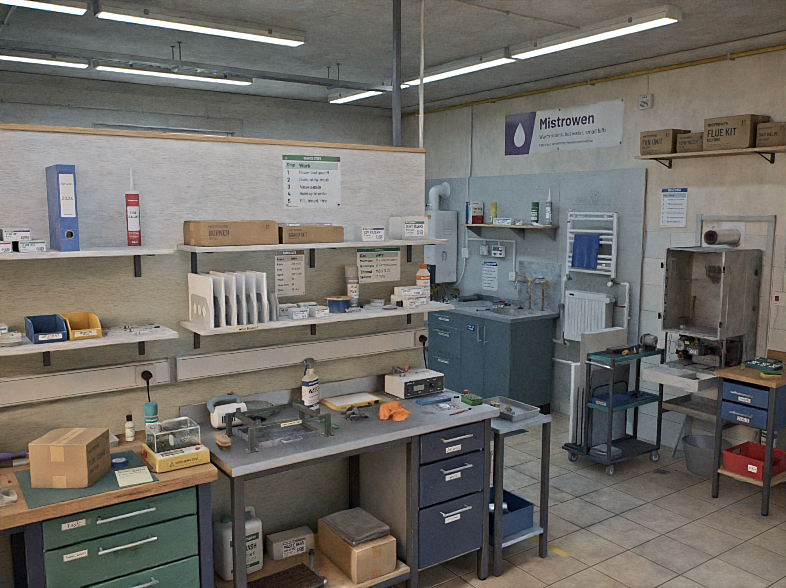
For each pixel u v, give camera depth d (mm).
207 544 2492
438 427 3007
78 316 2650
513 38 4439
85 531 2245
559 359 5919
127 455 2561
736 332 4410
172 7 3758
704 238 4542
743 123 4309
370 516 3136
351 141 7446
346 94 6386
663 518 3987
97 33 4323
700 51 4706
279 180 3106
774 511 4080
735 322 4390
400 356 3597
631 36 4383
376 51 4813
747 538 3747
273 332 3168
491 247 6570
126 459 2468
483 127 6593
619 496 4290
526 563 3481
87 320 2670
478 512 3245
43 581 2187
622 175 5308
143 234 2792
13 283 2546
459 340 6151
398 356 3590
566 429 5584
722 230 4527
